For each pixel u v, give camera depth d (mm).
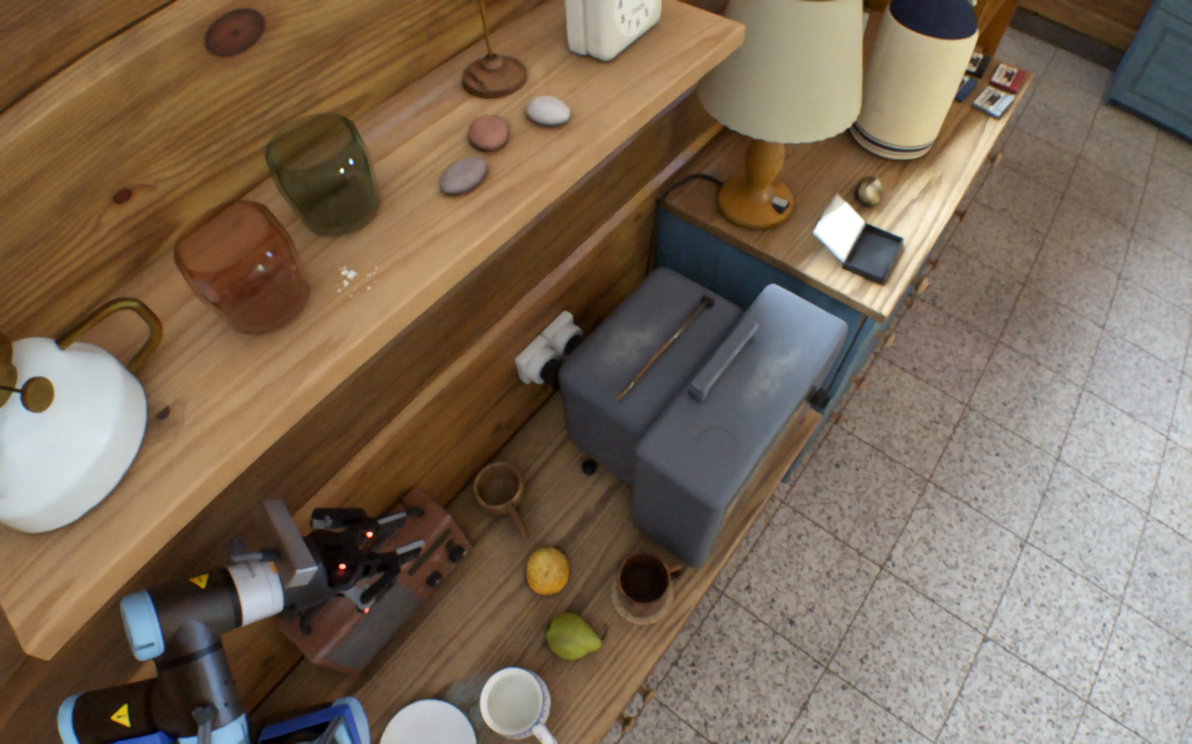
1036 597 1511
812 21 747
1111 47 2783
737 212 1077
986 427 1784
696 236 1157
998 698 1385
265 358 407
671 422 833
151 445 372
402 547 707
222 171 475
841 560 1587
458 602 1012
